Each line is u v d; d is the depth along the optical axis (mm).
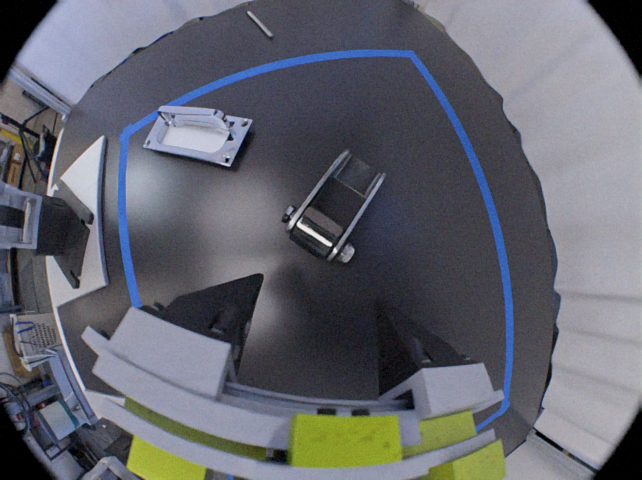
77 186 187
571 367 164
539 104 172
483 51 221
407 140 230
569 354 182
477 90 250
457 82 247
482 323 220
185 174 212
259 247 212
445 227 225
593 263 150
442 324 217
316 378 205
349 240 217
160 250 204
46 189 833
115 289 195
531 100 181
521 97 198
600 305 130
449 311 218
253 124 220
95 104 209
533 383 220
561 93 119
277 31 236
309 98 227
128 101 214
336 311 211
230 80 223
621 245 85
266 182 216
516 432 210
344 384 206
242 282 107
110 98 212
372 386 207
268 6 243
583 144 120
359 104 230
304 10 244
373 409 66
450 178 230
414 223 222
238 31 233
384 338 110
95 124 207
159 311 63
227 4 226
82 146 202
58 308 177
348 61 236
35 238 101
